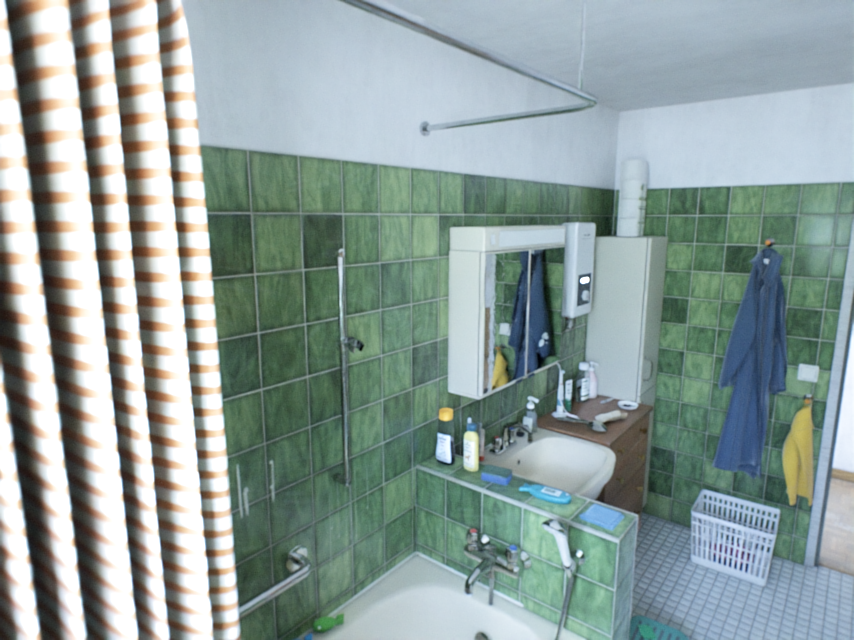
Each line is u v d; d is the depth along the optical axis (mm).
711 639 2370
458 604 1831
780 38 1857
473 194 2080
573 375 3040
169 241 540
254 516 1457
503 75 2160
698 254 2975
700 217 2942
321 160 1495
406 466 1949
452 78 1912
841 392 2683
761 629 2428
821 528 2819
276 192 1394
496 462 2230
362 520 1797
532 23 1710
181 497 600
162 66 550
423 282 1904
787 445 2769
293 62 1398
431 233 1908
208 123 1241
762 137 2720
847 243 2561
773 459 2886
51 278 513
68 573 505
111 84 479
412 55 1740
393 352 1825
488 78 2082
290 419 1514
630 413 2812
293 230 1449
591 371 3045
